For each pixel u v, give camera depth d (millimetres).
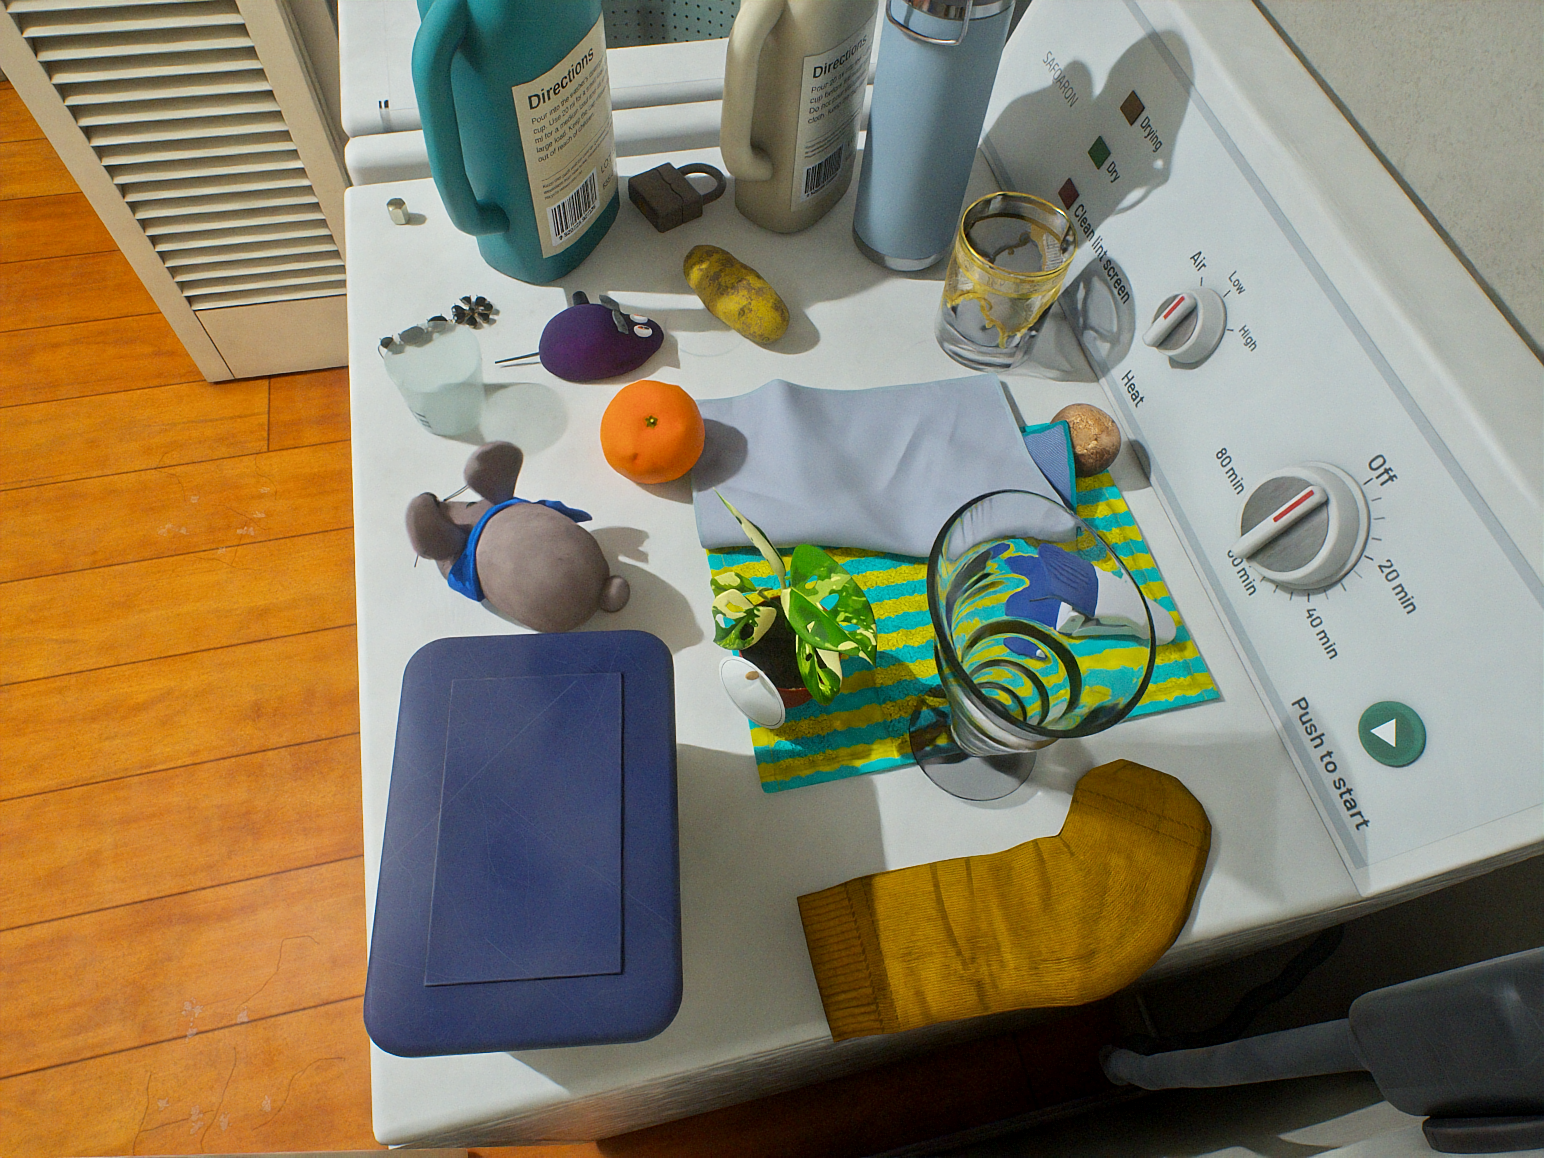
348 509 1705
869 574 618
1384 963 843
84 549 1641
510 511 558
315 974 1336
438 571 581
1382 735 519
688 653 589
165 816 1431
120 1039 1286
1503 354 503
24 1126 1233
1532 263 610
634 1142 1257
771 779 549
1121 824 541
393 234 751
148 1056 1278
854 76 693
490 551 545
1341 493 531
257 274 1648
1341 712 544
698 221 775
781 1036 489
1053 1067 1325
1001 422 677
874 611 605
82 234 1997
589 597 557
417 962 400
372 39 858
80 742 1478
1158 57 661
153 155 1425
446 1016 391
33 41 1274
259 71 1365
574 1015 394
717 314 705
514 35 570
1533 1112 219
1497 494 475
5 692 1511
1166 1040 742
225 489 1712
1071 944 509
